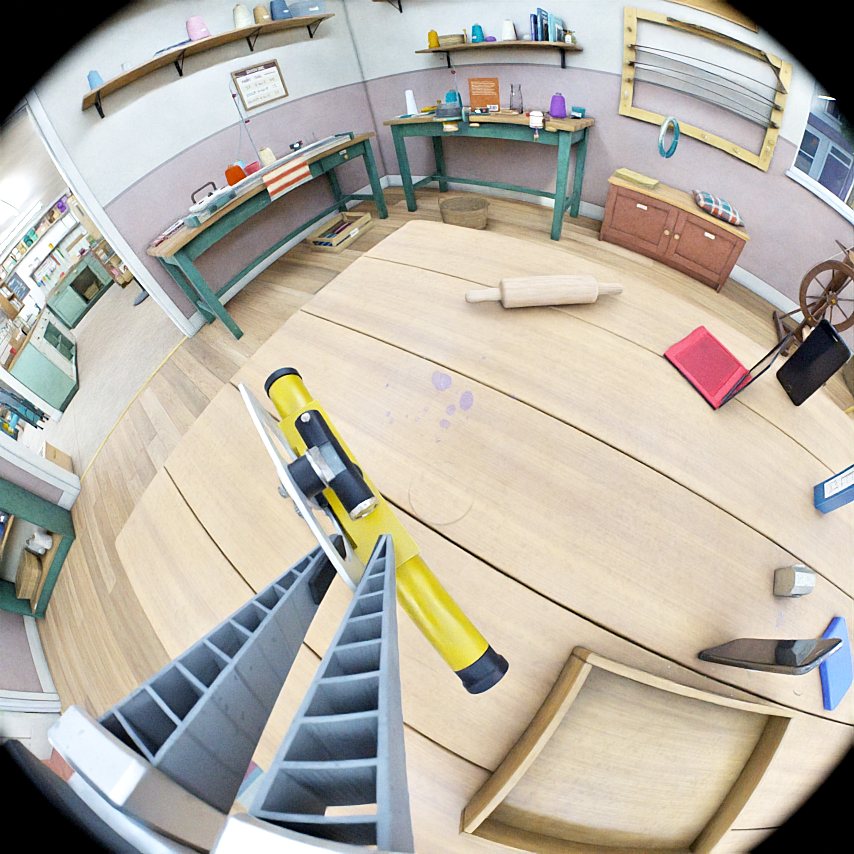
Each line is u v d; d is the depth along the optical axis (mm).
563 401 333
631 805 117
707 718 143
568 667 203
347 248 1978
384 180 2494
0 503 665
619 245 1638
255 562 295
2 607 582
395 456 331
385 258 520
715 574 216
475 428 333
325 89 1437
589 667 179
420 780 175
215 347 1698
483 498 297
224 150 1262
